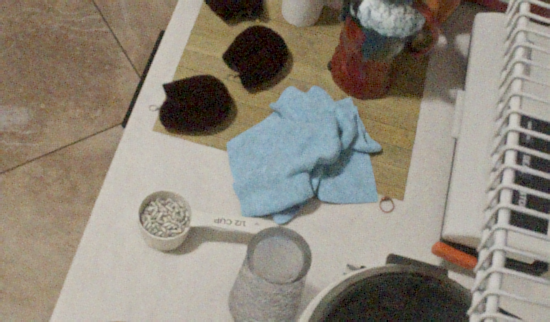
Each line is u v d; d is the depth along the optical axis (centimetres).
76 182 217.0
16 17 241.1
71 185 216.4
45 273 203.5
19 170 216.6
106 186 113.7
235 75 122.4
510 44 54.4
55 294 201.2
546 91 121.9
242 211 113.4
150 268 108.6
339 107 120.2
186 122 116.7
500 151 49.0
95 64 236.1
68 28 241.3
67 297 105.2
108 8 246.7
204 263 109.9
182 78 123.9
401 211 117.4
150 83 122.9
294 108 120.9
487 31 127.3
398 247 114.6
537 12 135.4
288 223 114.4
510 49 55.4
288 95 122.1
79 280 106.6
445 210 115.8
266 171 113.3
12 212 210.5
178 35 127.9
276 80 125.8
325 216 115.6
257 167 115.9
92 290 106.1
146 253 109.6
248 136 118.8
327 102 120.8
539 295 113.4
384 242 114.7
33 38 238.1
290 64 127.6
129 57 238.7
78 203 214.1
